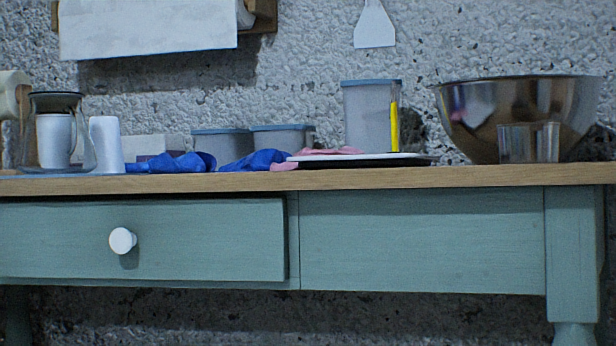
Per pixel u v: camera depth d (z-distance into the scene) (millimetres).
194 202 1181
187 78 1809
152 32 1695
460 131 1337
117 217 1221
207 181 1151
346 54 1694
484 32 1604
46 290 1928
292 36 1730
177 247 1190
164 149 1695
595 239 1024
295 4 1728
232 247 1163
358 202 1125
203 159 1439
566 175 1001
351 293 1694
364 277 1123
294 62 1730
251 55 1759
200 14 1661
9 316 1853
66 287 1911
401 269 1107
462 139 1346
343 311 1698
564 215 1035
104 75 1876
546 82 1264
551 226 1040
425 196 1096
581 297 1029
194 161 1393
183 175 1163
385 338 1670
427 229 1095
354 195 1127
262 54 1753
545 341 1575
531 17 1577
